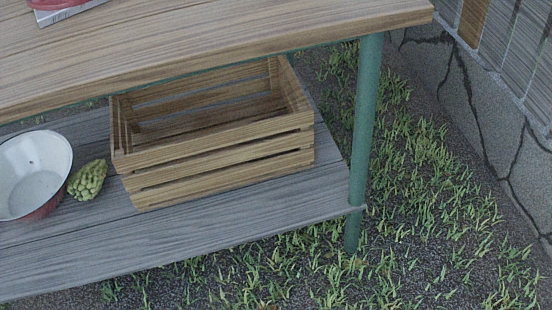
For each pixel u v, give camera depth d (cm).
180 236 102.1
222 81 122.1
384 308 110.2
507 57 115.4
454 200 131.1
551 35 96.5
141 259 98.4
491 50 121.5
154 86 116.5
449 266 117.1
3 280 95.0
